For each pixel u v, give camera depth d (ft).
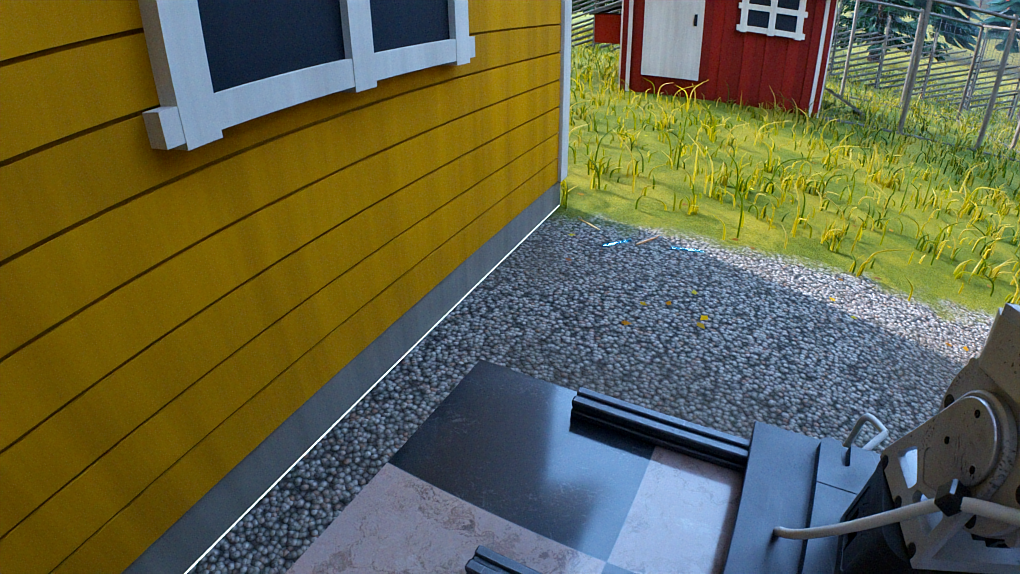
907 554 0.622
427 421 1.393
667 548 1.025
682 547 1.023
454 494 1.182
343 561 1.017
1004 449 0.464
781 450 1.132
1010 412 0.479
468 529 1.097
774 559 0.886
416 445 1.318
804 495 1.010
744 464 1.176
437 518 1.123
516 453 1.290
